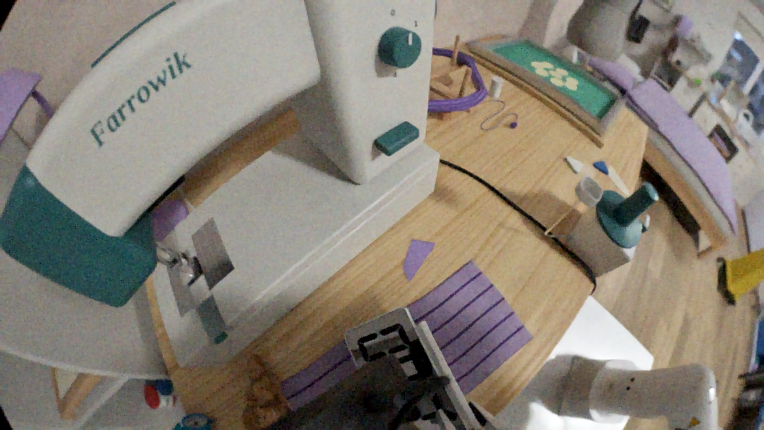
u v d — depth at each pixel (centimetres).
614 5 39.2
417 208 34.2
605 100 48.4
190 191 37.1
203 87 9.0
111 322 17.3
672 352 69.4
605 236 23.8
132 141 7.3
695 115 139.5
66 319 8.6
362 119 18.0
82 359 8.4
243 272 21.1
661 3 102.3
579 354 34.5
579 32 54.9
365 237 28.4
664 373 14.7
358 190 25.4
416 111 22.2
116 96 5.2
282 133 43.0
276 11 8.9
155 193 10.2
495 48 57.7
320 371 23.8
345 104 16.1
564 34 97.2
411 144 25.7
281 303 23.9
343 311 27.5
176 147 9.8
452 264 30.2
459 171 37.3
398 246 31.5
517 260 30.1
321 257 24.0
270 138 42.5
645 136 45.7
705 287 82.9
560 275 28.7
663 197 121.9
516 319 26.3
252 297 19.9
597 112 44.6
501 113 44.9
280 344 25.3
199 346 17.1
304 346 25.3
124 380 15.1
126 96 5.7
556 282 28.3
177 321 18.0
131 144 7.3
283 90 13.1
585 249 27.8
